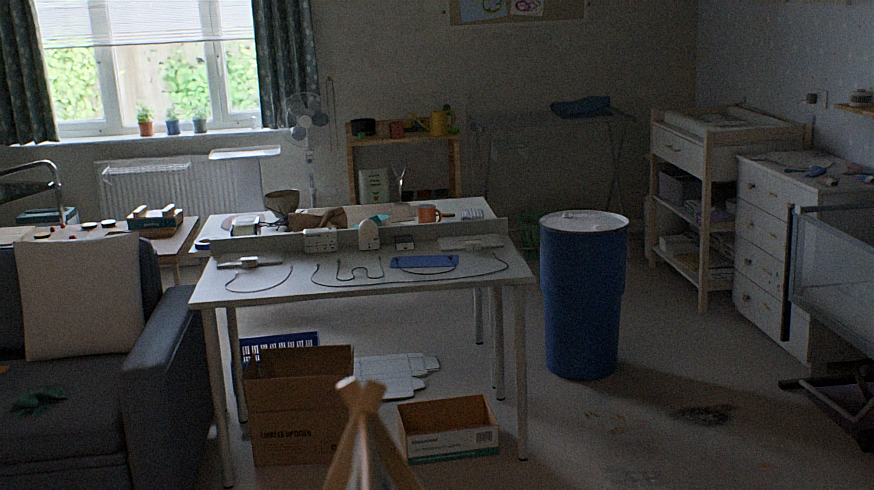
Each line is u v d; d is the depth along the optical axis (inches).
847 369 161.26
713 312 190.52
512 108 238.77
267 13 222.45
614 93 240.36
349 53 230.88
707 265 186.70
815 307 141.53
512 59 235.32
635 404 152.00
